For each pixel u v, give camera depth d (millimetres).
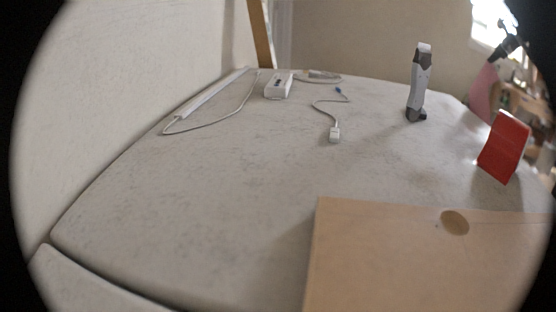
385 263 153
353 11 1939
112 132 305
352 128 384
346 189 254
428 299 124
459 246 159
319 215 194
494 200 234
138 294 153
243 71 703
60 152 204
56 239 162
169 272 161
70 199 225
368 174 277
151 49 359
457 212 194
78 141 235
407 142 354
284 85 494
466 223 183
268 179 265
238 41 812
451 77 2075
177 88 481
